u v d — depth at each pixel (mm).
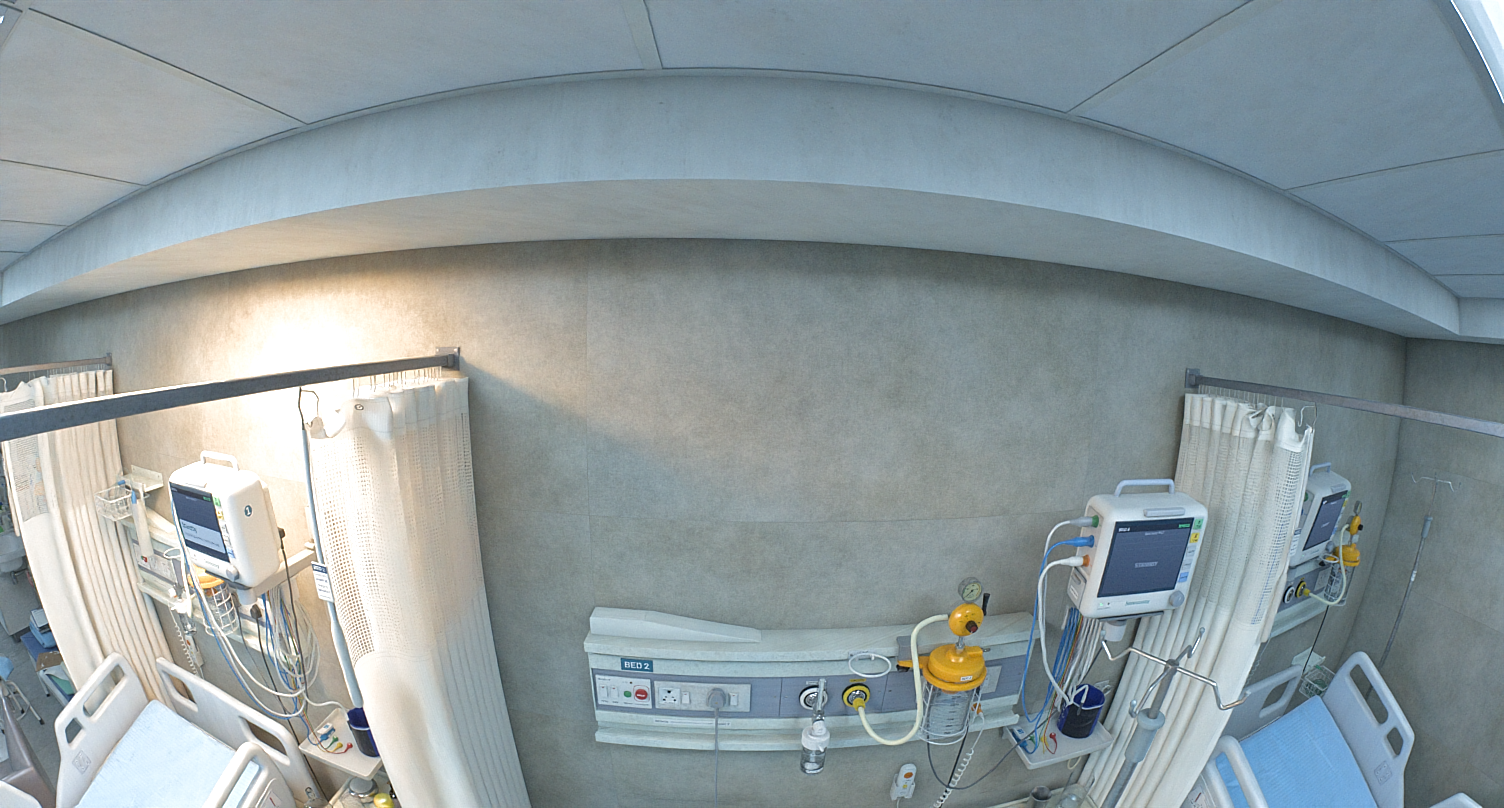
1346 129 347
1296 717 923
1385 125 277
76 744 496
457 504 1070
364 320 1134
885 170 664
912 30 501
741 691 1150
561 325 1139
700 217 910
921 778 1260
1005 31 464
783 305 1137
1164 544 791
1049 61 505
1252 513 910
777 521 1179
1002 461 1170
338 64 481
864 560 1189
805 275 1131
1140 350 1147
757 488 1172
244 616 1157
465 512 1104
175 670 1085
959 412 1159
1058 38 450
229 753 974
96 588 912
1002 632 1121
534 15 474
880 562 1190
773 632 1192
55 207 483
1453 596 634
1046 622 1213
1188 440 1104
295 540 1190
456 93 639
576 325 1139
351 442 844
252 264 1055
